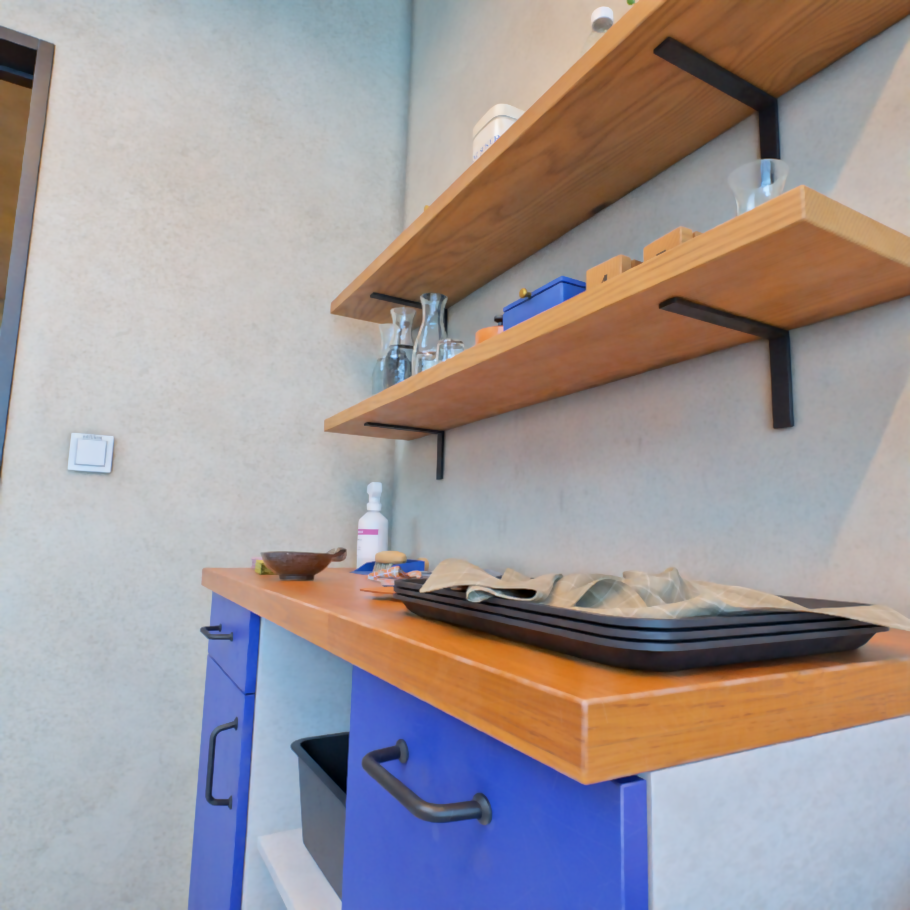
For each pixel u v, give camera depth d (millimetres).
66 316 1427
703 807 340
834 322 723
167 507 1487
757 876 354
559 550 1114
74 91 1486
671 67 763
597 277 812
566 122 867
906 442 646
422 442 1639
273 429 1630
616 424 1018
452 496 1472
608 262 797
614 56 748
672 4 674
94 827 1348
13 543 1333
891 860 419
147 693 1424
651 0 687
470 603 512
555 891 350
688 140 900
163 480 1489
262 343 1641
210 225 1608
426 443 1617
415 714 515
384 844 544
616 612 431
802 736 388
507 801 396
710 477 851
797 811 377
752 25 699
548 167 972
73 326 1432
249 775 1052
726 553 819
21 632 1323
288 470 1638
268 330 1652
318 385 1703
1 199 3721
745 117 848
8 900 1264
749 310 705
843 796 401
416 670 466
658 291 658
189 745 1454
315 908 833
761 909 353
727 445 832
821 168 753
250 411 1606
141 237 1524
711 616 400
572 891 339
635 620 367
